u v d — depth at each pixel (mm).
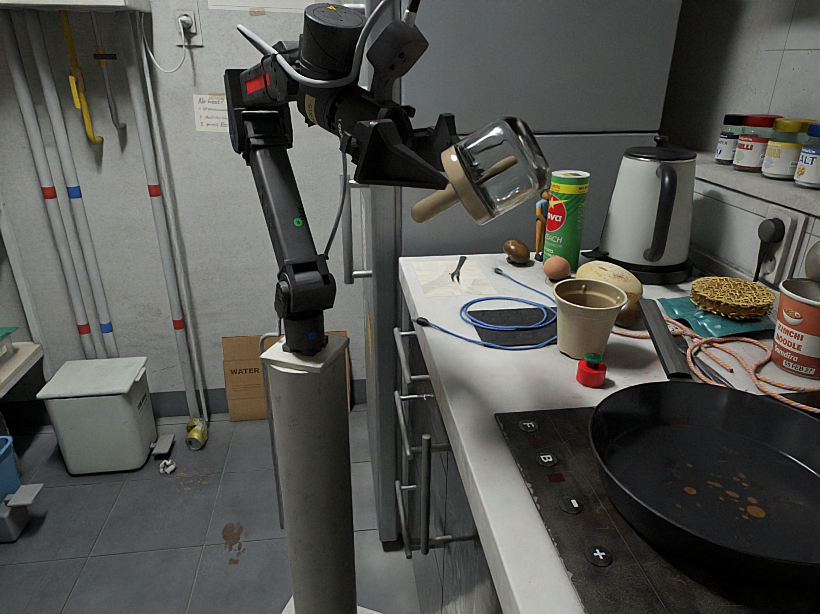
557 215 1021
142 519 1658
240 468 1863
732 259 1006
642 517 450
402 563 1514
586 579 431
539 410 637
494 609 570
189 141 1752
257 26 1651
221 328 2013
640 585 426
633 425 597
